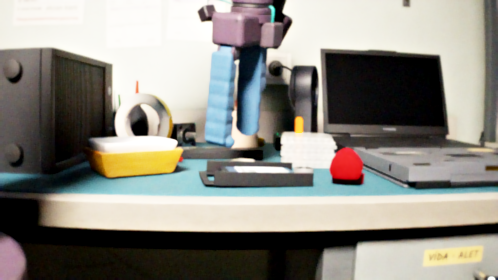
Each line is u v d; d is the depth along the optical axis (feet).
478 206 1.700
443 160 2.068
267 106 3.942
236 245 1.837
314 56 3.921
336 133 3.918
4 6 3.732
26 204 1.608
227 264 4.058
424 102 3.673
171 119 2.929
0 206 1.603
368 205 1.673
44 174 2.089
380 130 3.608
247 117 2.384
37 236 1.792
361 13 3.905
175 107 3.903
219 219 1.649
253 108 2.351
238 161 2.209
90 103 2.717
